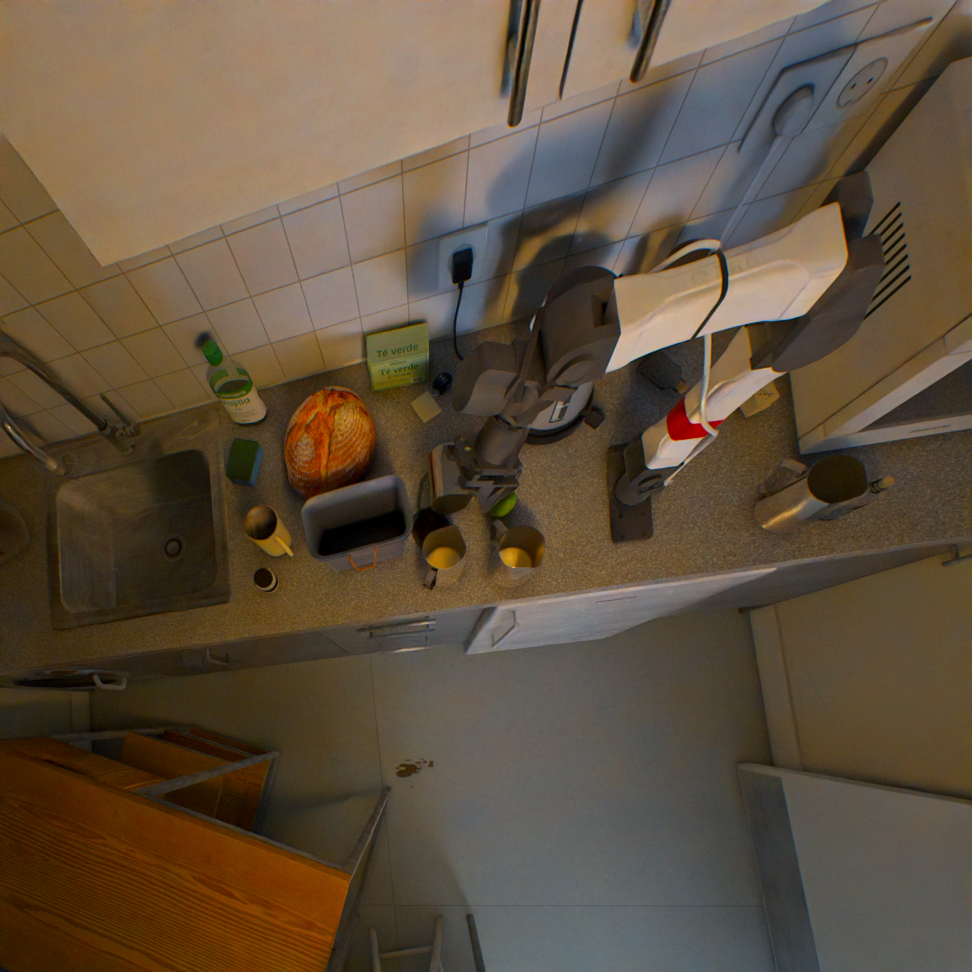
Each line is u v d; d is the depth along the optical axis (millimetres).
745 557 755
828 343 423
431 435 886
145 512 1226
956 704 964
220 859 863
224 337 841
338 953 1305
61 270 695
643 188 656
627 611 1076
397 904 1742
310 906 818
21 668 1086
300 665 1880
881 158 580
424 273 754
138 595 1218
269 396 971
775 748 1470
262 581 897
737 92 559
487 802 1685
